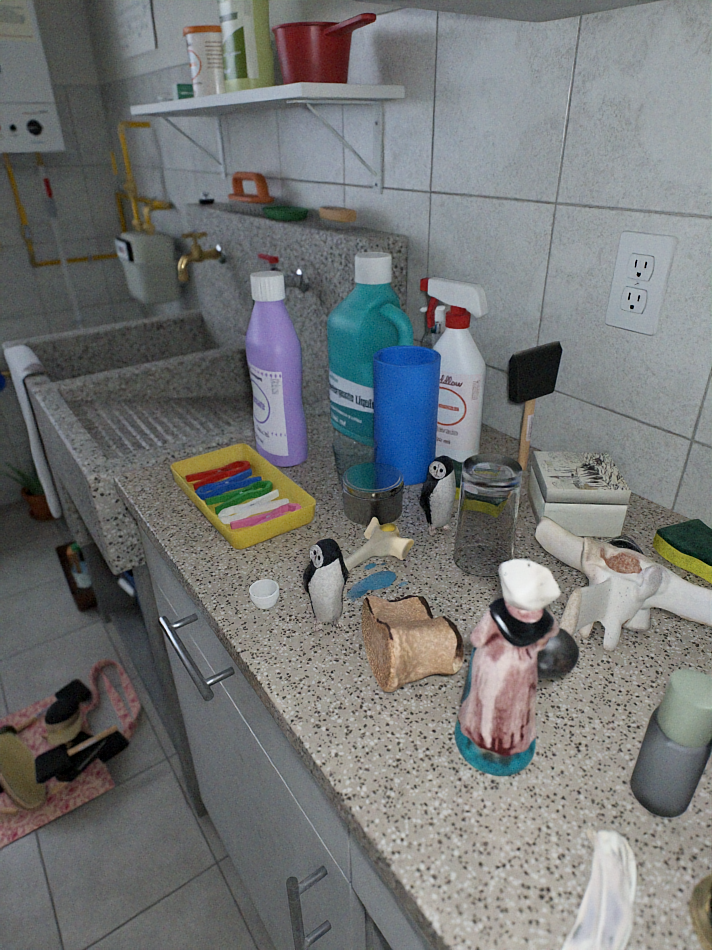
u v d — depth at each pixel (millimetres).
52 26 2012
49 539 2307
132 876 1249
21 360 1332
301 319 1271
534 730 461
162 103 1275
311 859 657
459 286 805
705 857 411
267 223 1270
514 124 813
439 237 990
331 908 648
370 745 491
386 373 780
